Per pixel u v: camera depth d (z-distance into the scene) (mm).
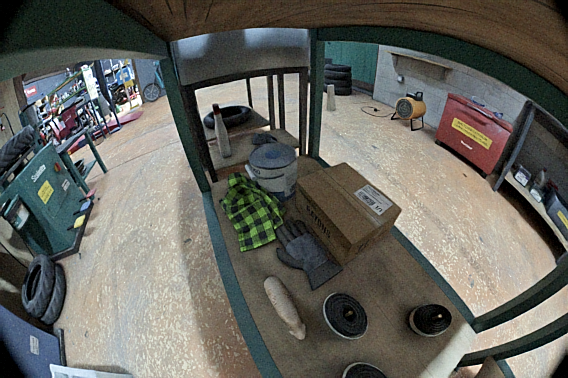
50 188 455
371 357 265
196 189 1006
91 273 522
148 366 304
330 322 332
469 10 59
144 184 1061
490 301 370
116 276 552
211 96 2855
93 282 490
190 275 619
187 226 805
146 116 2511
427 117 1782
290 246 494
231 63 548
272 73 648
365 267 447
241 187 614
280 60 617
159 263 643
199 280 607
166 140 1579
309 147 847
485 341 250
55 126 1523
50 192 451
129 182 1088
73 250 557
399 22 220
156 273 605
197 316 497
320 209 465
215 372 351
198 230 789
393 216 429
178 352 381
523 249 463
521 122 657
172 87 419
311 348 301
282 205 577
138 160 1328
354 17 266
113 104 2094
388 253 471
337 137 1438
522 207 705
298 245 494
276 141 953
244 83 3578
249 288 418
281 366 270
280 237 517
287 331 335
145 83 3467
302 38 587
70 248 545
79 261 548
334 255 474
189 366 350
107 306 430
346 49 2731
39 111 1753
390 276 417
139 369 280
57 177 531
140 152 1446
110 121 2521
